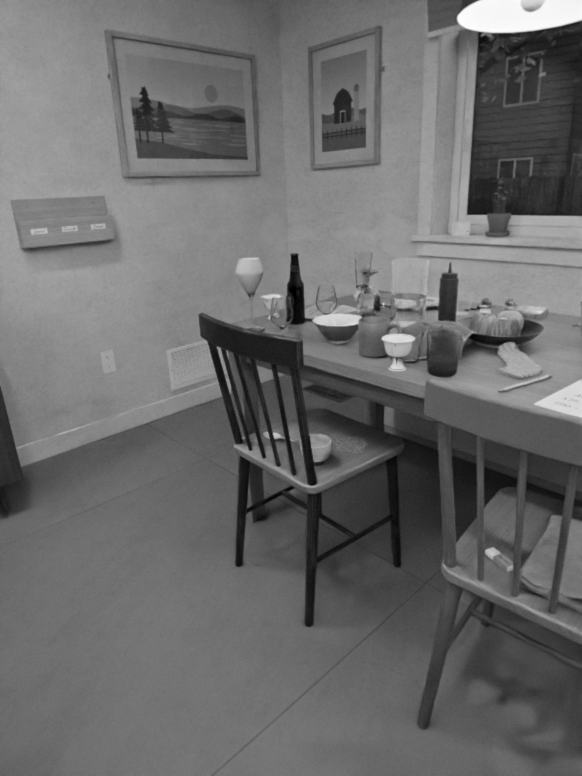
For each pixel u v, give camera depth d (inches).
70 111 87.04
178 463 94.49
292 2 107.63
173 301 110.03
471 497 80.29
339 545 58.10
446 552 39.37
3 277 86.09
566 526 30.78
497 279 92.08
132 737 45.90
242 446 60.87
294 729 46.17
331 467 55.40
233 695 49.68
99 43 87.50
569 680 49.41
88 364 100.19
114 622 59.02
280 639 55.95
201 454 97.48
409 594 61.47
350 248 114.68
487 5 50.19
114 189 95.59
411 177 98.96
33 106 82.96
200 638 56.46
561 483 78.65
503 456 84.80
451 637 45.33
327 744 44.73
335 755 43.78
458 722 46.05
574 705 46.90
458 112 94.19
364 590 62.44
